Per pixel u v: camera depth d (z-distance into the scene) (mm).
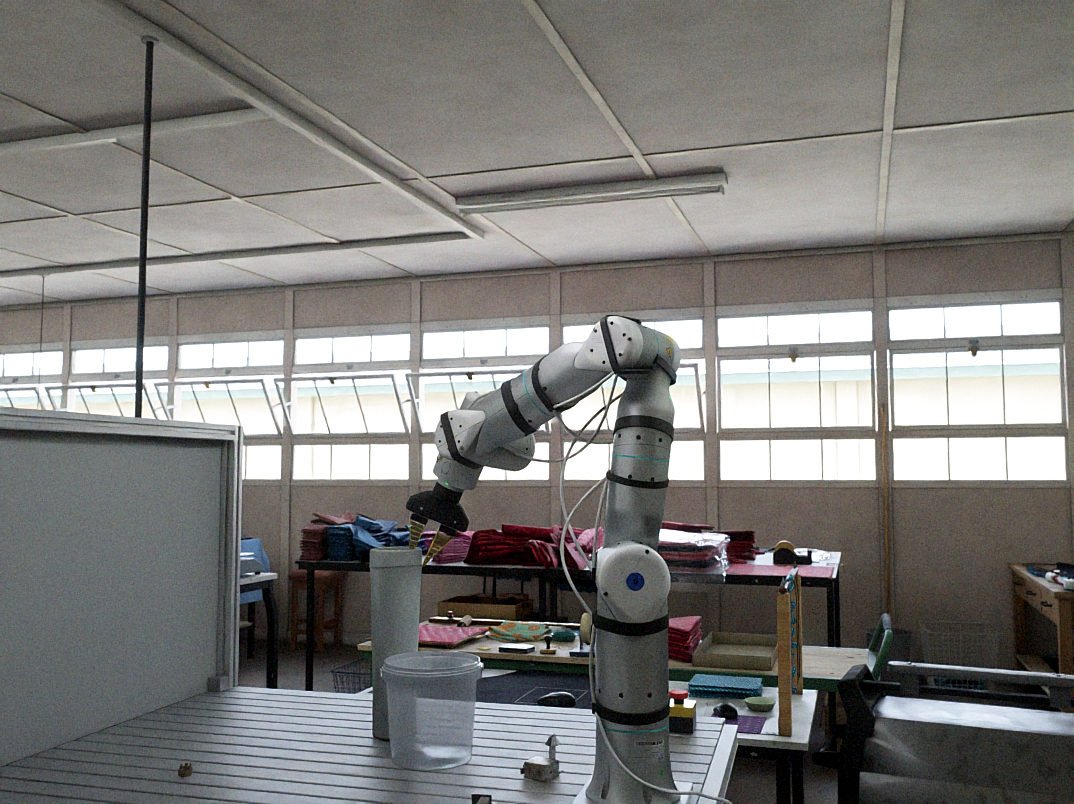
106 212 5936
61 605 2001
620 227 6362
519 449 1958
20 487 1904
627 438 1707
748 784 4358
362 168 4953
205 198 5667
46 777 1777
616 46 3647
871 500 6739
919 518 6634
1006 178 5296
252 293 8439
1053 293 6463
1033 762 2278
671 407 1725
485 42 3612
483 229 6410
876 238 6630
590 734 2071
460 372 7443
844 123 4458
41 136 4607
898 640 6310
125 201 5724
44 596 1957
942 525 6586
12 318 9267
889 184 5409
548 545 5062
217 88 4038
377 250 7013
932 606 6570
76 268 7493
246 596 7228
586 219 6159
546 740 2026
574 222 6233
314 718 2207
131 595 2210
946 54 3715
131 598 2209
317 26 3478
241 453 2582
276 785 1735
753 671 3045
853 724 2462
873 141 4702
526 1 3277
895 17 3393
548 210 5945
